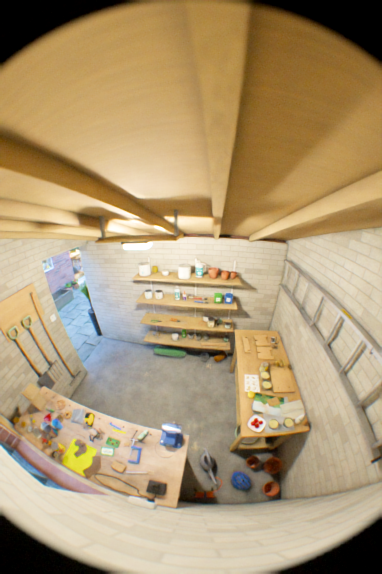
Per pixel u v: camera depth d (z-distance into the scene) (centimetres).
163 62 9.2
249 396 133.3
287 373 153.7
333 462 53.0
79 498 21.2
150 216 102.4
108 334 320.7
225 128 18.1
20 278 126.6
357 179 28.8
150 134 27.2
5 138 12.3
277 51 5.4
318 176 36.0
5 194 35.4
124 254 238.9
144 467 76.8
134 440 95.2
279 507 43.7
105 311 293.7
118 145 29.8
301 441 100.0
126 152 33.6
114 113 18.7
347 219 65.6
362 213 50.6
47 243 160.2
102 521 12.6
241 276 230.5
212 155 26.6
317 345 122.4
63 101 11.8
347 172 28.0
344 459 46.1
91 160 34.2
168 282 249.5
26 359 128.7
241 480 101.4
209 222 136.9
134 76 11.2
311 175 36.8
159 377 248.7
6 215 41.7
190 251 224.9
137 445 92.4
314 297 137.1
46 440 69.8
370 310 67.4
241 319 261.0
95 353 283.4
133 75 10.9
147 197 73.2
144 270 221.9
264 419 112.9
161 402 208.0
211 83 9.8
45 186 30.6
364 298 73.5
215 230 133.0
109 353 287.7
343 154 21.9
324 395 95.1
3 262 103.3
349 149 19.3
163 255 232.3
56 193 51.2
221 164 29.9
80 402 187.5
